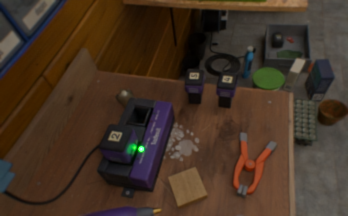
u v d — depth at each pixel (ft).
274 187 1.934
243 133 2.139
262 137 2.178
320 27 7.315
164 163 2.115
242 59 6.903
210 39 7.479
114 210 1.307
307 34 6.702
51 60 2.292
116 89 2.636
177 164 2.100
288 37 7.137
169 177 1.967
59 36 2.308
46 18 1.417
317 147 5.285
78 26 2.553
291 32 7.071
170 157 2.142
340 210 4.605
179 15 5.958
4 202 1.938
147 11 4.111
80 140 2.317
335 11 7.624
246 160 2.011
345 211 4.592
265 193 1.914
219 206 1.886
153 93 2.564
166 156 2.150
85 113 2.489
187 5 3.063
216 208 1.880
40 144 2.162
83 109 2.519
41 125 2.140
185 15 6.503
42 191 2.077
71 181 2.075
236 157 2.093
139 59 4.039
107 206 1.959
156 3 3.137
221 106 2.368
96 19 2.804
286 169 2.005
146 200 1.956
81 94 2.586
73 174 2.134
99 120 2.427
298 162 5.135
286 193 1.904
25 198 2.059
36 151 2.134
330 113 5.654
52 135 2.278
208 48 7.270
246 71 6.287
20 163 2.005
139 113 2.220
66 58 2.423
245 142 2.090
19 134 2.048
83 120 2.442
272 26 7.022
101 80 2.727
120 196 1.992
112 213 1.291
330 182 4.878
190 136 2.241
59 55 2.340
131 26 3.624
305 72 6.444
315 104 5.497
